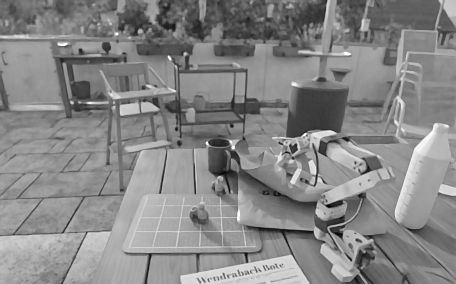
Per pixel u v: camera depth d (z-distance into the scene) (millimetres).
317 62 4365
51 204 1939
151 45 3819
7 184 2164
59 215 1830
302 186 587
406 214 649
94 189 2132
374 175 440
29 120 3623
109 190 2125
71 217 1812
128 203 735
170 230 637
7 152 2707
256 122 3741
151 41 3895
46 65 3945
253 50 4006
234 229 646
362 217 679
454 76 2405
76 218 1806
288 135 2379
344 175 903
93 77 4074
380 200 773
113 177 2308
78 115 3865
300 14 15363
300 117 2211
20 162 2517
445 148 577
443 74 2433
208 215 692
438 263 562
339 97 2089
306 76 4434
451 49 4528
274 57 4261
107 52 3697
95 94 3788
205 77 4262
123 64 2201
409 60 2513
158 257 565
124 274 523
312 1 15569
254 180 852
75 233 1676
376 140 1699
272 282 507
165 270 535
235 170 919
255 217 666
